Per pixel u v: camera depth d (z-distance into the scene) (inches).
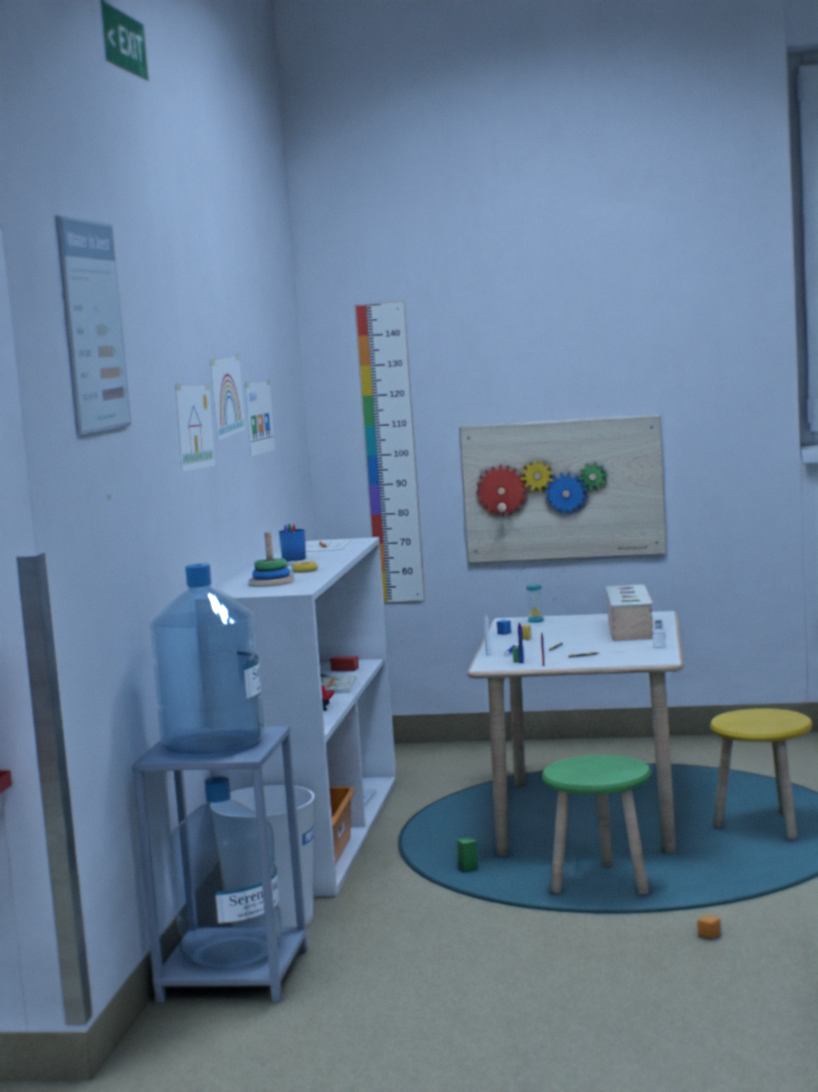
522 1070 116.12
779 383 196.49
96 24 131.81
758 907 144.45
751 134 192.46
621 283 197.49
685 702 204.41
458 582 206.46
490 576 205.70
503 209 198.26
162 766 129.13
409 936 143.34
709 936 137.89
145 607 137.41
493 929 143.61
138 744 133.86
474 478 203.32
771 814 169.93
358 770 172.82
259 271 184.62
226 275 169.71
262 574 157.15
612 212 196.33
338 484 206.85
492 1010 126.64
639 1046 118.63
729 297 195.80
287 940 138.65
